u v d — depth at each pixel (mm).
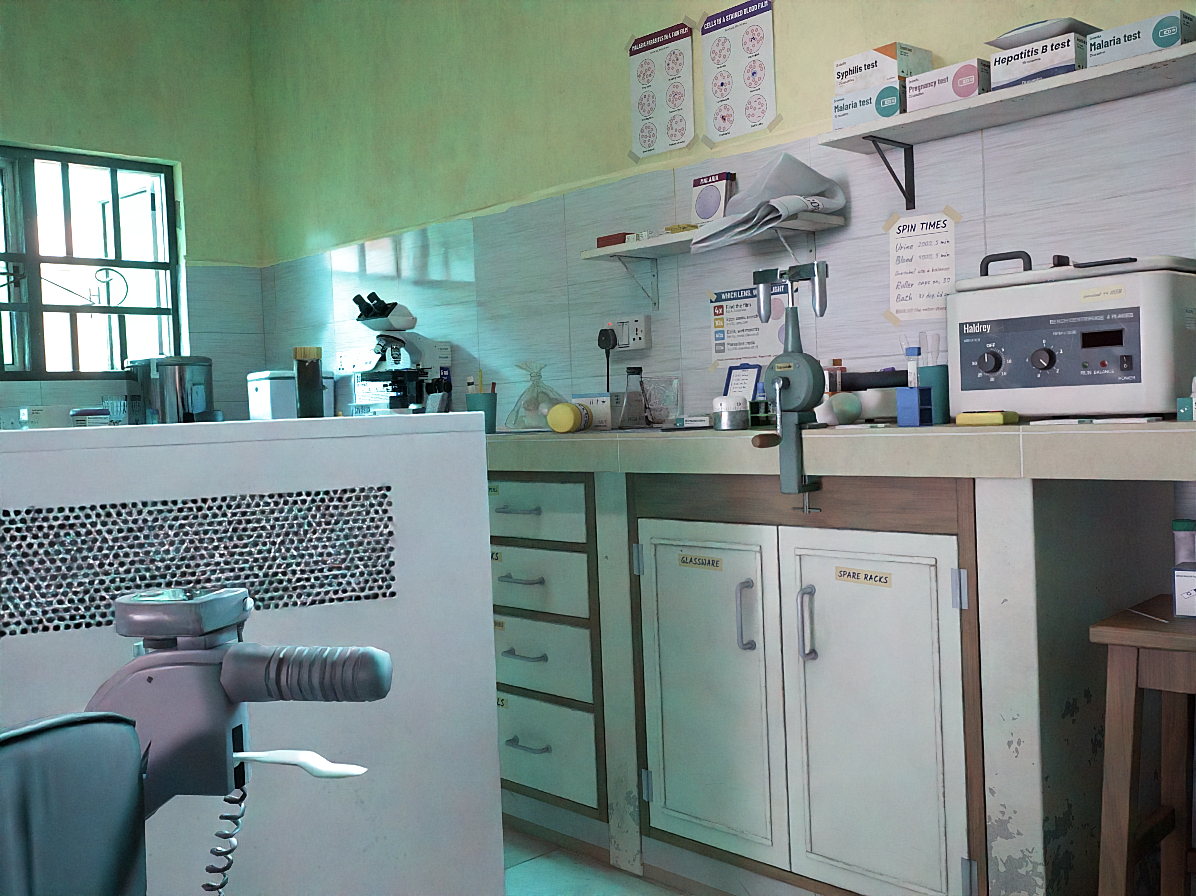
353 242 3917
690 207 2820
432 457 1618
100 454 1456
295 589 2154
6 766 456
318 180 4087
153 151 4136
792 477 1893
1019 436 1629
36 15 3872
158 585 2063
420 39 3607
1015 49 2048
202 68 4262
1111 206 2092
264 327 4406
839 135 2291
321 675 609
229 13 4337
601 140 3046
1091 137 2112
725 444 2020
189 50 4229
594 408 2612
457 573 1634
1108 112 2088
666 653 2218
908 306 2398
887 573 1853
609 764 2350
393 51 3715
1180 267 1627
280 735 1544
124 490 1467
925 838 1828
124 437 1466
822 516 1940
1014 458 1636
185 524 1495
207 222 4269
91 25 3993
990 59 2082
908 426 1800
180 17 4208
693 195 2755
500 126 3346
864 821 1909
